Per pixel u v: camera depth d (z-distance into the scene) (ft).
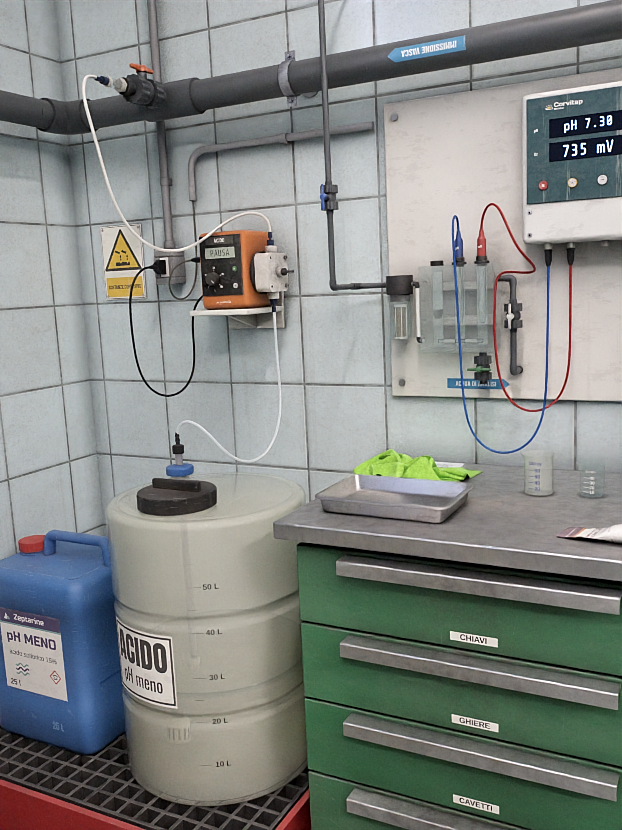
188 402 6.535
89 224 6.703
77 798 5.220
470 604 4.021
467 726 4.142
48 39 6.441
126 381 6.800
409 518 4.250
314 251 5.788
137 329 6.653
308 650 4.524
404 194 5.365
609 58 4.701
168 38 6.054
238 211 6.023
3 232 6.114
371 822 4.521
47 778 5.352
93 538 5.689
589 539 3.834
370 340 5.701
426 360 5.488
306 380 5.995
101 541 5.654
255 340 6.142
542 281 5.046
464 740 4.140
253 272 5.554
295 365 6.017
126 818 4.910
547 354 4.938
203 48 5.930
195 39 5.949
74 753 5.642
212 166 6.062
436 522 4.192
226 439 6.422
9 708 5.841
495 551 3.792
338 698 4.484
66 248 6.693
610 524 4.044
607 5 4.339
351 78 5.090
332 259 5.124
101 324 6.823
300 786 5.281
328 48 5.485
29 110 5.819
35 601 5.520
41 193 6.433
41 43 6.379
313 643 4.500
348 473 5.962
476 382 5.350
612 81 4.676
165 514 4.792
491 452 5.428
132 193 6.446
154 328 6.570
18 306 6.266
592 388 5.014
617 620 3.696
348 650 4.268
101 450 7.063
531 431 5.278
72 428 6.825
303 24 5.539
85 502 6.994
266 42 5.689
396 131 5.318
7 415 6.208
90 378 6.982
